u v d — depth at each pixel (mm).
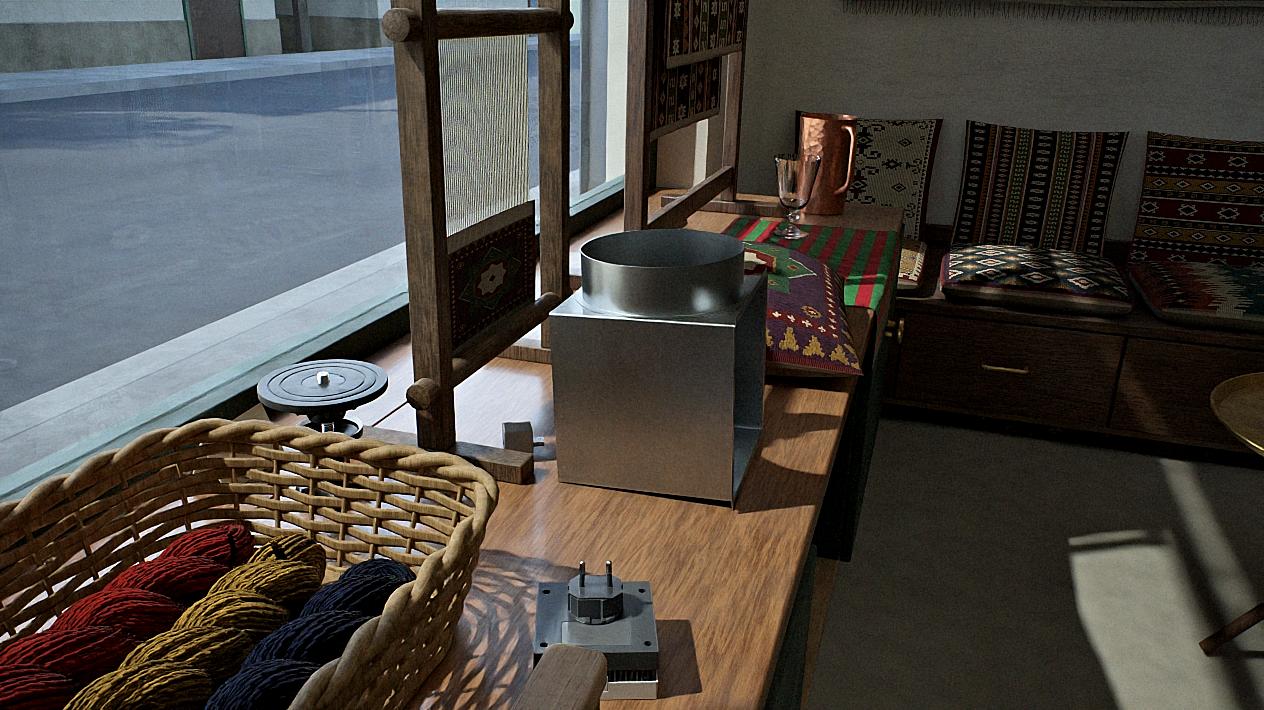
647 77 1362
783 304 1149
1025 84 2651
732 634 694
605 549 796
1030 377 2308
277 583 646
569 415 876
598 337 841
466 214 957
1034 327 2267
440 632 625
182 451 743
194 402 961
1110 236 2714
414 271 857
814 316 1145
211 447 755
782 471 937
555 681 533
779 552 799
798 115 2826
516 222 1063
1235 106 2521
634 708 620
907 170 2718
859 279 1593
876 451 2306
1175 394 2222
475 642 678
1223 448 2246
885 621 1672
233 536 692
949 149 2765
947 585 1781
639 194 1417
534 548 795
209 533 687
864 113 2803
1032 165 2610
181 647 571
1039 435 2396
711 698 630
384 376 844
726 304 849
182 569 651
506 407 1064
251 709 539
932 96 2732
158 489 732
